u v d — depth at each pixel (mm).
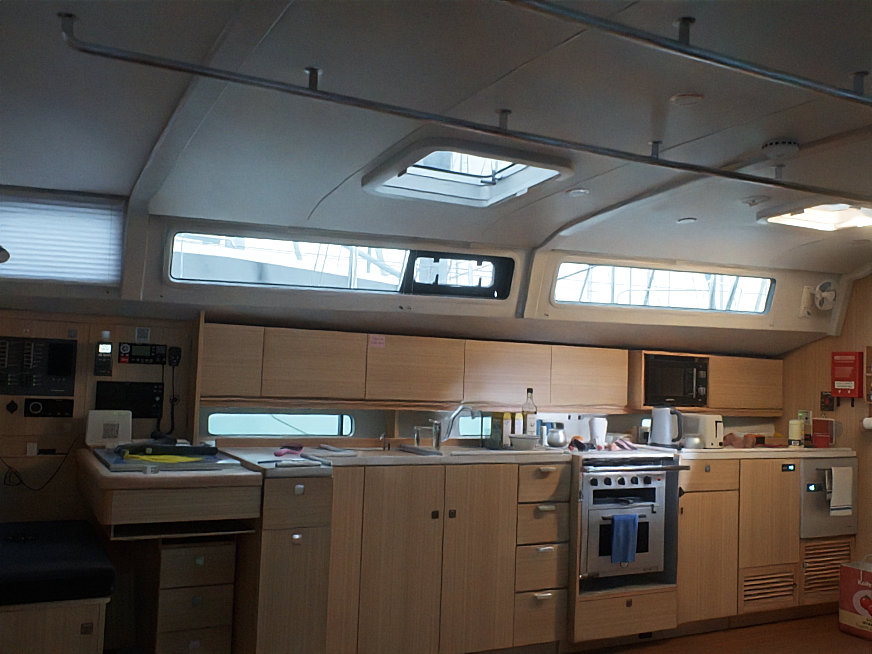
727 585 4132
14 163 2784
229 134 2560
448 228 3604
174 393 3496
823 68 1958
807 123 2400
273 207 3266
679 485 3936
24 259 3069
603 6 1671
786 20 1702
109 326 3389
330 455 3164
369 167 2882
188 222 3284
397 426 3964
